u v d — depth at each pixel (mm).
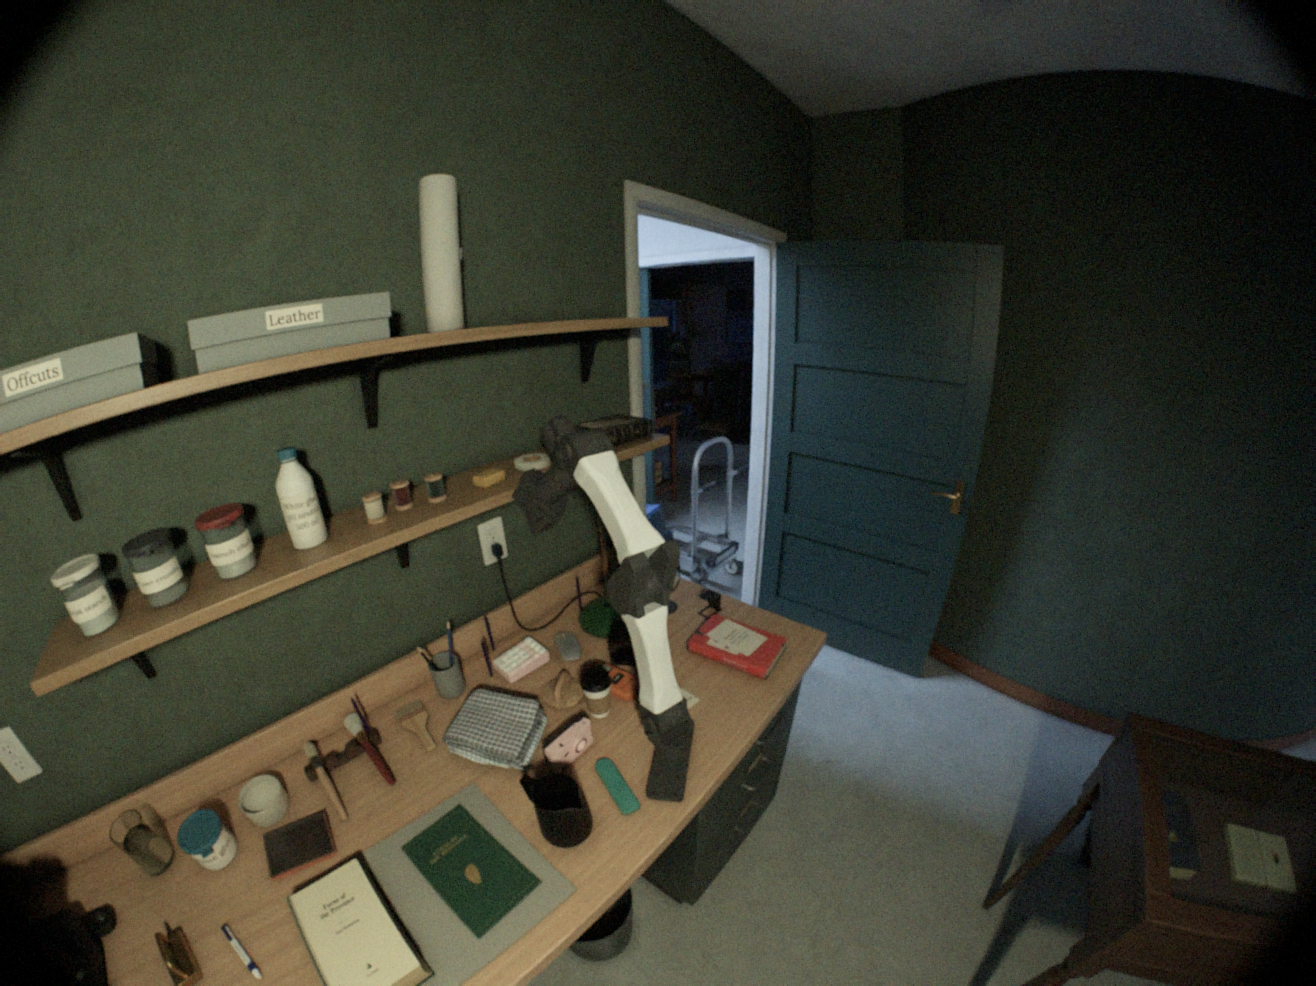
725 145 1487
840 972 898
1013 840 1173
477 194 863
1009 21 829
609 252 1206
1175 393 1087
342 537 698
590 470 723
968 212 1572
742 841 1303
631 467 1491
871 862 1239
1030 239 1379
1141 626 1328
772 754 1225
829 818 1437
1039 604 1686
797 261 1887
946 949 884
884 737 1768
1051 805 1253
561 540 1317
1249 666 988
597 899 554
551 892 558
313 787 672
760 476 2406
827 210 2117
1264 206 616
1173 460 1143
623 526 694
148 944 267
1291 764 355
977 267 1425
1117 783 603
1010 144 1293
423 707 904
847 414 1986
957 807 1372
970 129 1411
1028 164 1267
